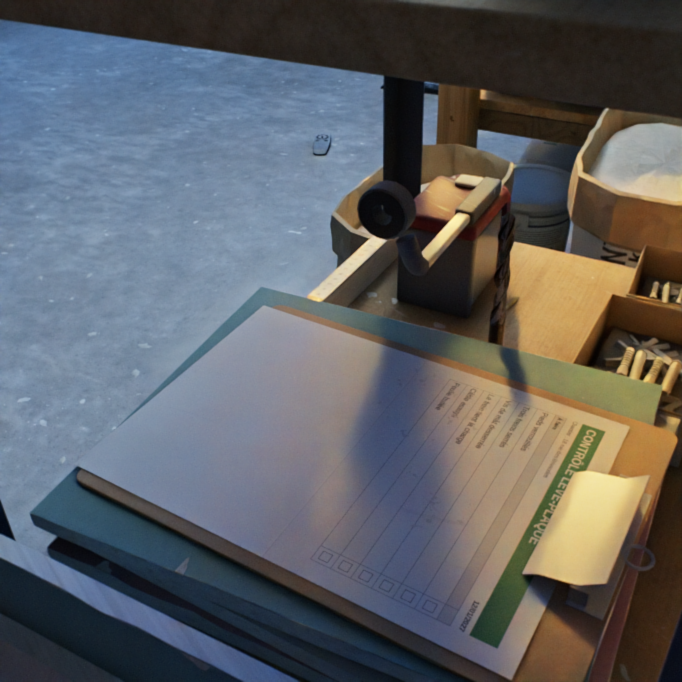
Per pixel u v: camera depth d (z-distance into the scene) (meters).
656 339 0.699
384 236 0.627
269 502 0.500
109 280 1.827
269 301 0.688
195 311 1.717
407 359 0.613
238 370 0.607
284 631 0.444
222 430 0.554
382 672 0.423
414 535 0.476
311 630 0.432
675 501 0.581
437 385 0.587
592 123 1.383
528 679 0.402
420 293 0.781
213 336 0.649
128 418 0.566
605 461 0.521
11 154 2.421
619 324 0.724
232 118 2.611
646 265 0.790
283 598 0.447
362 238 1.110
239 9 0.208
